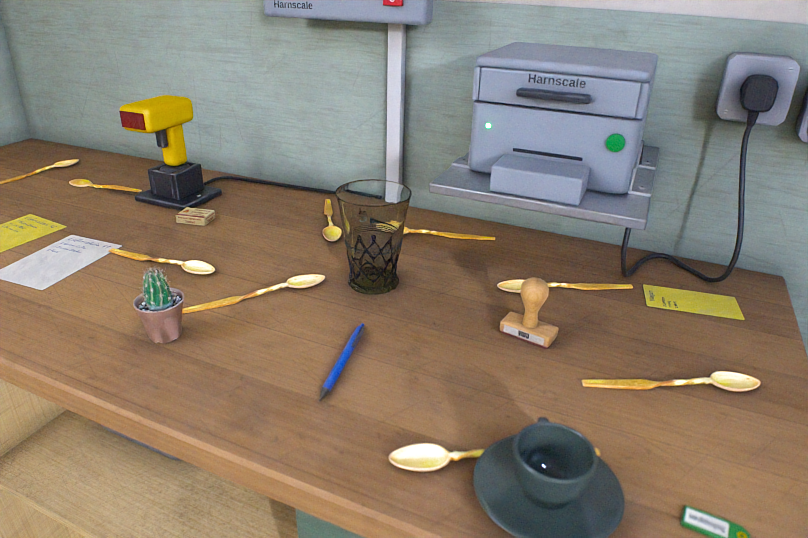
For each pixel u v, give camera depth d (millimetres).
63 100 1323
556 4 822
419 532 450
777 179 794
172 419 553
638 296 777
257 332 686
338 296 763
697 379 606
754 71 714
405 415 565
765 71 709
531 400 588
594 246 914
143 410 563
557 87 635
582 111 635
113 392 585
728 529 447
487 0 859
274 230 945
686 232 875
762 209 817
